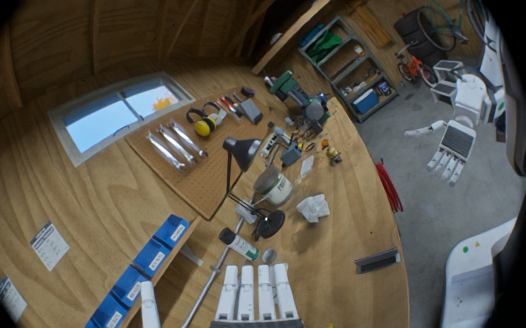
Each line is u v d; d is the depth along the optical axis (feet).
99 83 2.038
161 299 1.329
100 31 1.736
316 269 1.280
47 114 1.158
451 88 2.334
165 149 2.381
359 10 4.946
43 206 0.850
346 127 2.901
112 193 1.607
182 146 2.626
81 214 1.206
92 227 1.243
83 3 0.956
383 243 0.925
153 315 0.287
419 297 1.282
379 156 5.174
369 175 1.590
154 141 2.196
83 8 1.035
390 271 0.712
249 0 5.676
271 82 6.952
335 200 1.816
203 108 3.483
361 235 1.168
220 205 2.616
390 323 0.427
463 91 0.403
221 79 4.955
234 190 2.969
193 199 2.283
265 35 8.400
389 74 6.560
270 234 2.321
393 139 4.950
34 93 1.024
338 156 2.296
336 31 6.560
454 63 1.838
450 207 1.765
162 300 1.328
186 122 2.951
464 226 1.220
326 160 2.704
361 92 6.991
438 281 1.148
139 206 1.785
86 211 1.269
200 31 4.412
